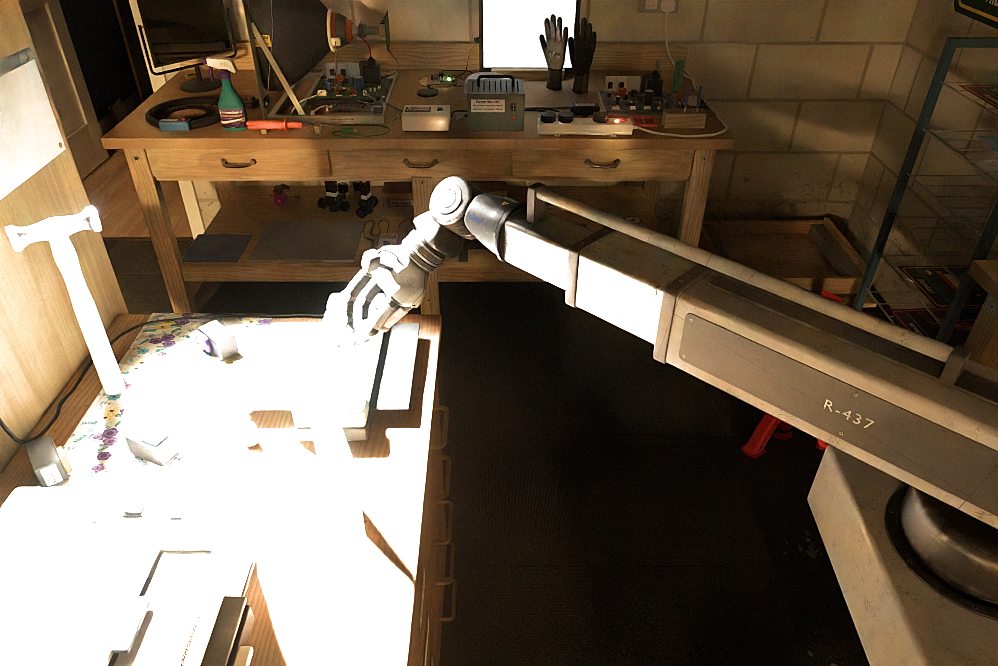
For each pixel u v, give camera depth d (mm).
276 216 2949
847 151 3113
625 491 2166
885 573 655
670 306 752
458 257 2686
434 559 1429
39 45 3572
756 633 1796
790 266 2968
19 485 1061
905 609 625
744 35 2832
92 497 849
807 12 2783
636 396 2513
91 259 1332
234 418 1177
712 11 2780
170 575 777
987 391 613
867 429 655
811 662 1736
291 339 1301
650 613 1840
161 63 2568
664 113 2374
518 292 3047
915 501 663
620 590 1893
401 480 1070
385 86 2597
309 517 1014
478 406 2470
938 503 653
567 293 865
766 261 3000
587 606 1855
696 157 2376
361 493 1050
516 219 906
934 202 2664
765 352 696
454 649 1760
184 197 3212
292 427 1161
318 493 1050
